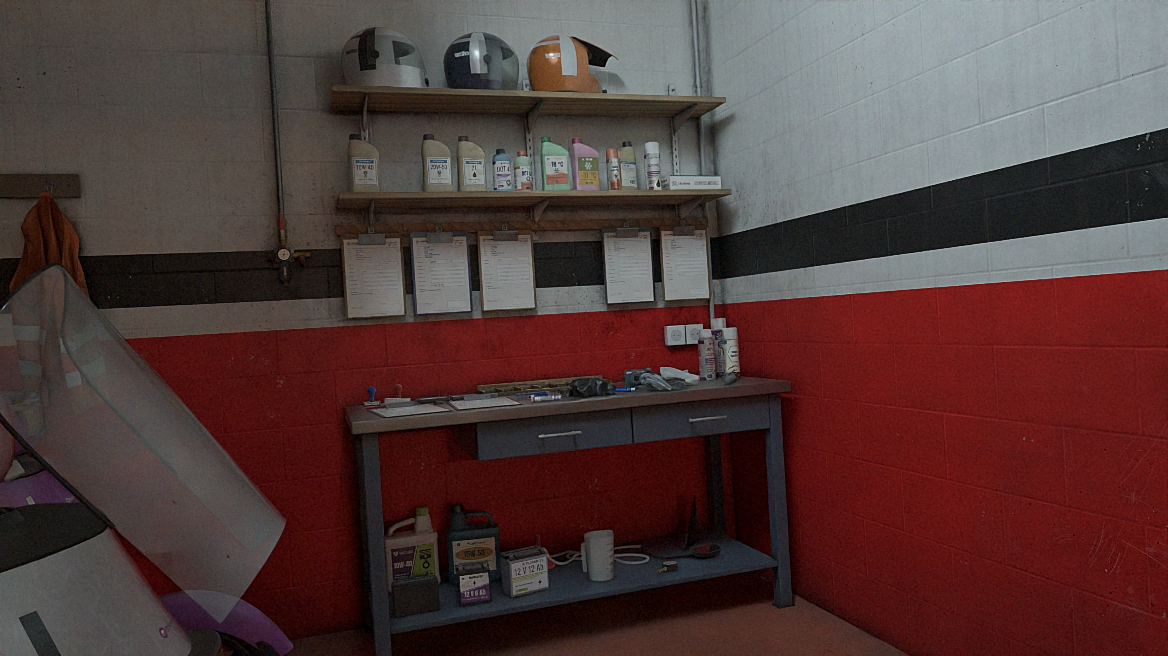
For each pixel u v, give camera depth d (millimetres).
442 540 3248
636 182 3414
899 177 2517
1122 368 1862
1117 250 1856
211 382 2988
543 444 2795
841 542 2915
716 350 3417
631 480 3506
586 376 3405
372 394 3084
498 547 3064
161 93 2945
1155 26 1743
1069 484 2012
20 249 2802
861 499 2792
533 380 3373
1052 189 2006
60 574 978
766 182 3239
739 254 3476
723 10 3477
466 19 3299
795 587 3220
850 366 2804
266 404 3047
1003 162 2141
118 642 1008
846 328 2812
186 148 2969
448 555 3038
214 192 2997
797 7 2969
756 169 3304
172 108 2956
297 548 3076
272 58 3019
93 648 970
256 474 3033
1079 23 1910
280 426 3061
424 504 3227
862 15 2634
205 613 1978
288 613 3064
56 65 2841
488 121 3323
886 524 2676
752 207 3352
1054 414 2041
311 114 3107
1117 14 1821
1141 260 1804
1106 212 1875
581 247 3444
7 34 2796
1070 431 2000
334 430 3122
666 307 3565
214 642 1147
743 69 3352
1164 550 1795
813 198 2948
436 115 3257
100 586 1028
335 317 3127
